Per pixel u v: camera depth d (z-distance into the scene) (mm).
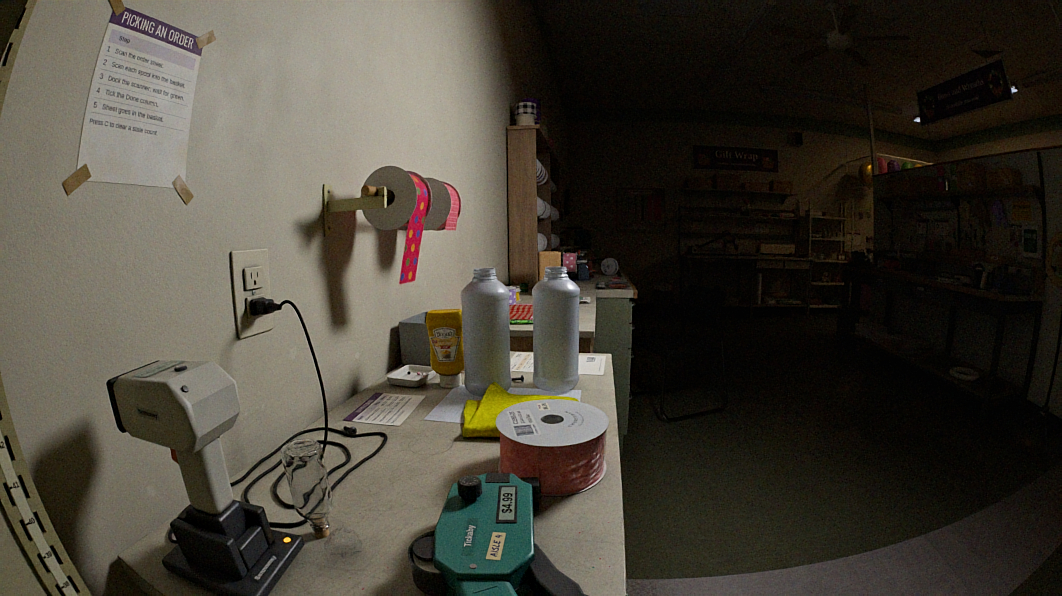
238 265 464
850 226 5764
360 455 513
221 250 438
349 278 743
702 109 5980
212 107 394
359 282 779
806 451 1948
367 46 736
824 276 5753
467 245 1463
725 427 2380
